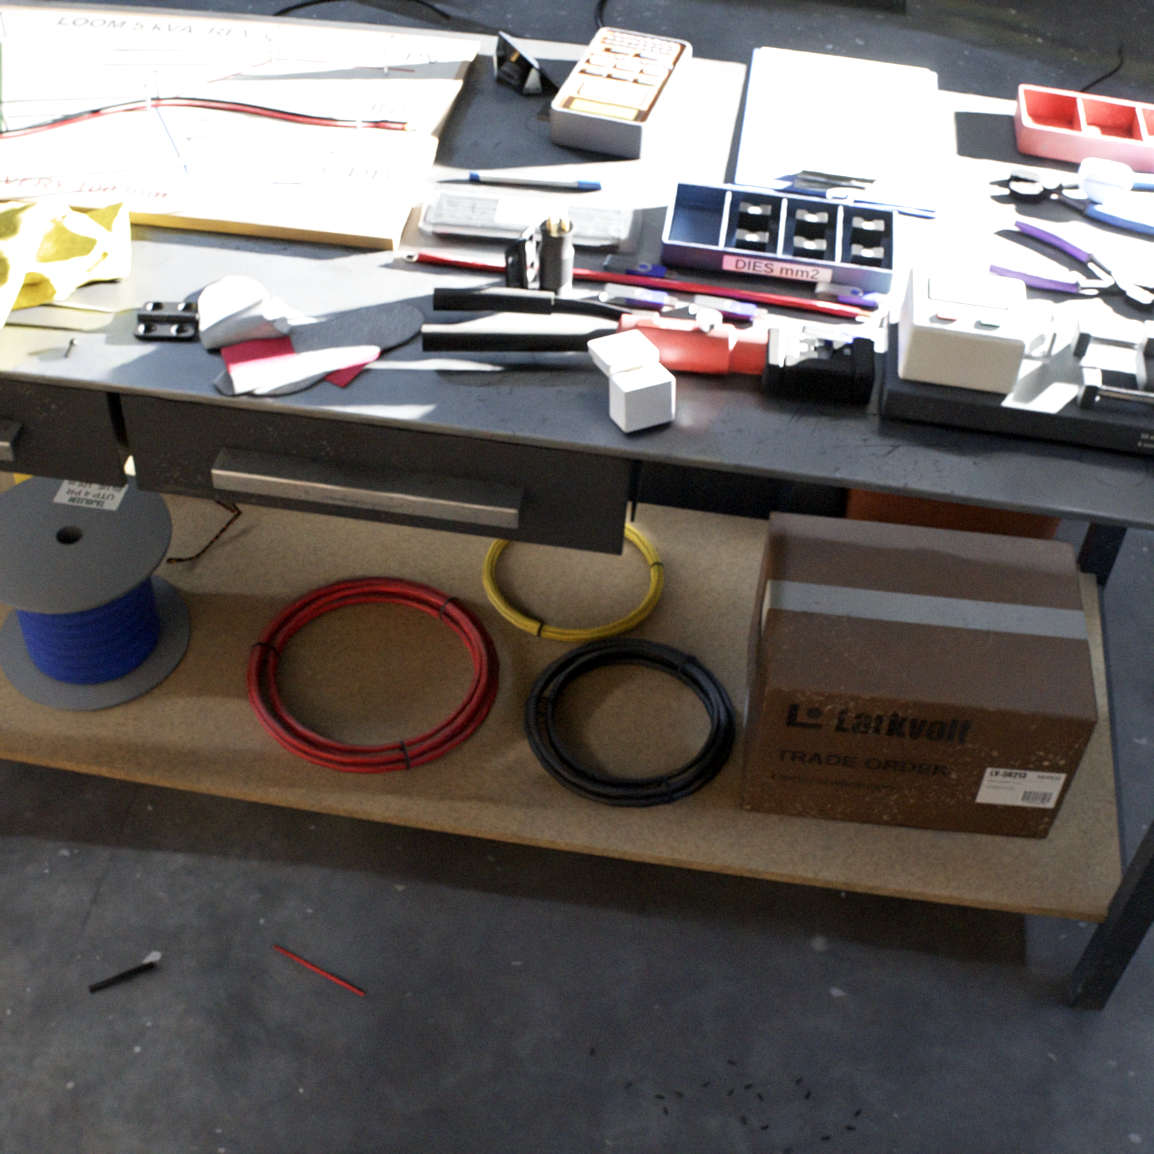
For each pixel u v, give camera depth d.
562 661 2.208
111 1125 1.932
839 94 1.947
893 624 1.992
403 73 1.911
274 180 1.738
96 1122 1.933
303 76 1.899
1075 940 2.177
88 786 2.289
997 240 1.749
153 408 1.572
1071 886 2.027
